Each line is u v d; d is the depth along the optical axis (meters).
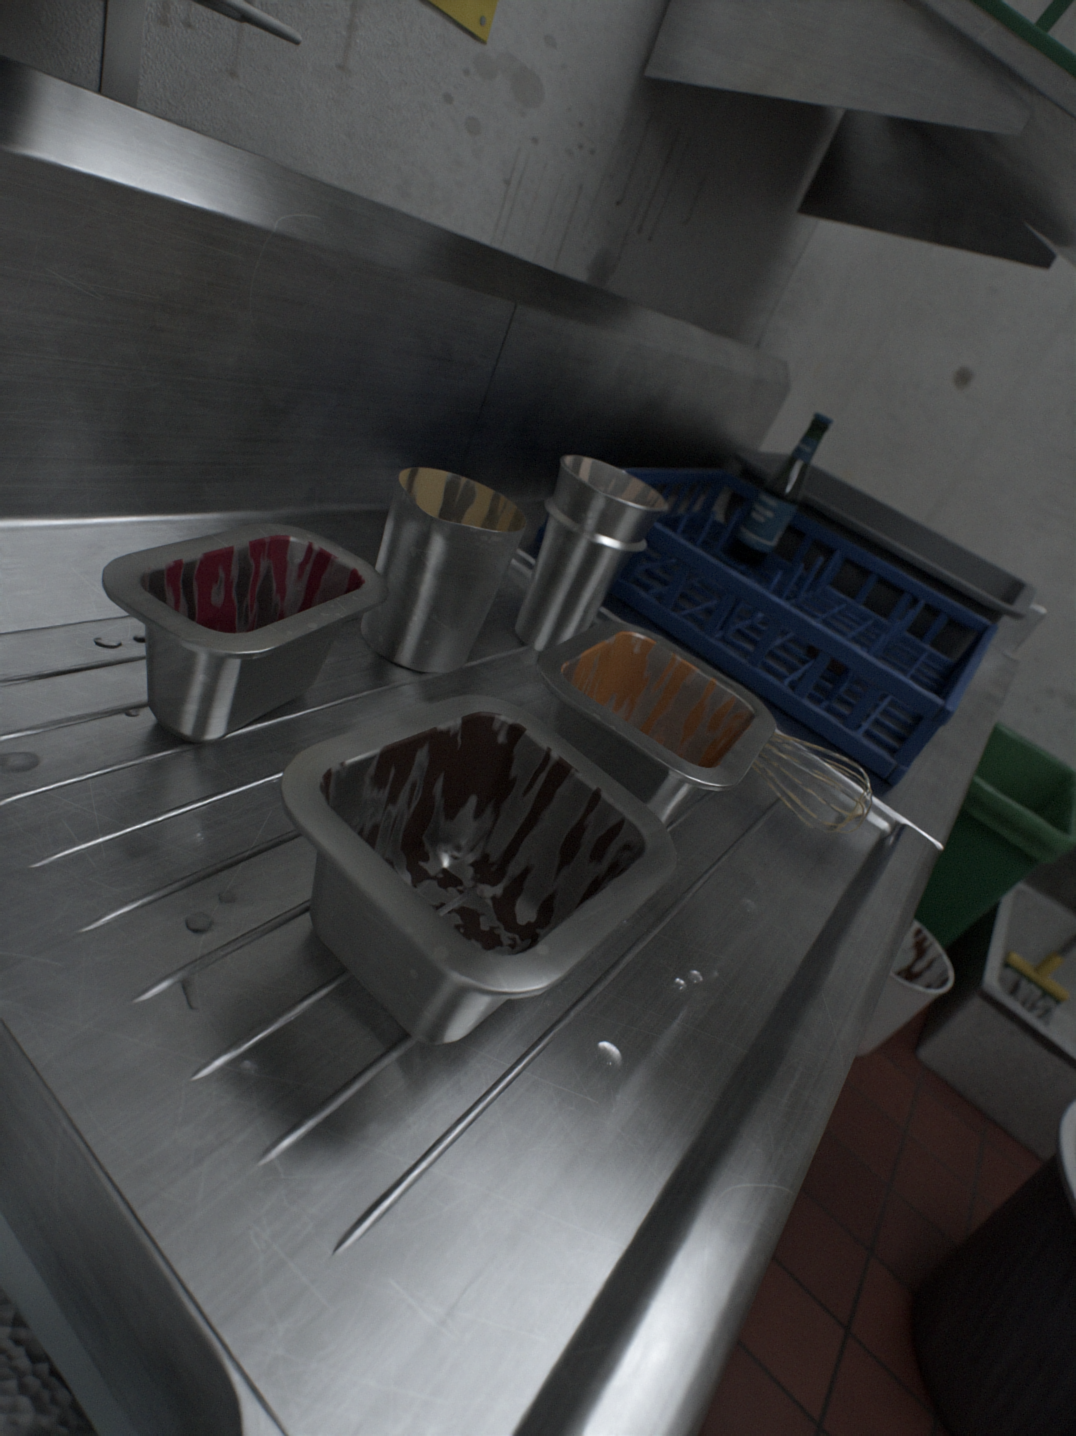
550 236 0.901
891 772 0.783
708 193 1.085
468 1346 0.286
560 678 0.520
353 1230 0.302
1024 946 2.174
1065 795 1.914
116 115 0.495
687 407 1.281
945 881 1.811
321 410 0.718
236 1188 0.299
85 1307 0.323
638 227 1.013
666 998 0.463
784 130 1.136
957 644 1.194
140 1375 0.304
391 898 0.313
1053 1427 1.054
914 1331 1.295
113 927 0.364
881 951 0.551
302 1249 0.292
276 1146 0.315
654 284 1.115
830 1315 1.263
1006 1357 1.105
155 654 0.439
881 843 0.703
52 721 0.448
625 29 0.807
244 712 0.481
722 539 1.169
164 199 0.518
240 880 0.412
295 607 0.554
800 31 0.756
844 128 1.215
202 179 0.540
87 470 0.586
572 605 0.730
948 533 2.082
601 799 0.433
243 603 0.523
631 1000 0.451
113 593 0.404
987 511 2.020
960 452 2.023
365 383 0.739
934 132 1.060
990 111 0.690
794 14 0.755
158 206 0.518
